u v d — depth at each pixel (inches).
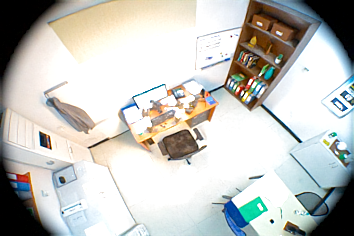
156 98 84.45
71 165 69.20
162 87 79.88
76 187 63.43
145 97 79.30
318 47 57.20
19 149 43.49
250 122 113.77
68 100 62.18
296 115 93.27
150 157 101.82
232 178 91.80
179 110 71.44
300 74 75.24
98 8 36.81
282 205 57.03
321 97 70.24
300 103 85.65
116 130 99.54
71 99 62.76
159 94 83.08
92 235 51.35
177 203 84.96
